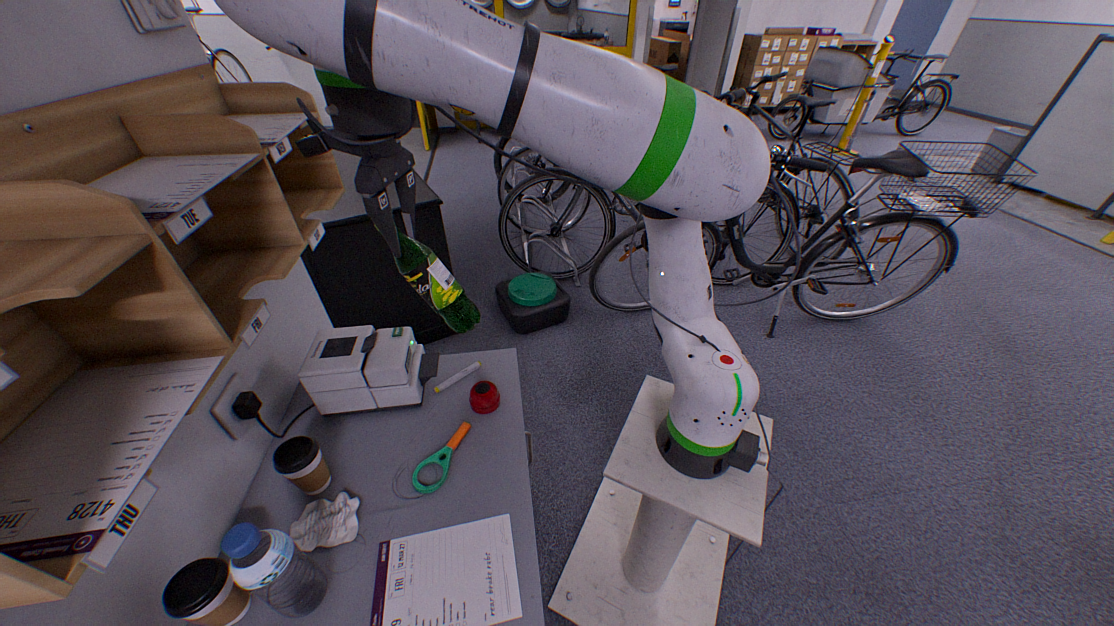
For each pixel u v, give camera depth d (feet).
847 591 4.068
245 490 2.282
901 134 17.744
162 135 1.749
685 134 1.231
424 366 2.775
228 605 1.706
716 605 3.929
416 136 16.872
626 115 1.178
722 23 17.433
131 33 1.810
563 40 1.171
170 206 1.359
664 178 1.302
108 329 1.400
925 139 17.449
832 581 4.137
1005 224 10.851
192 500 1.912
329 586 1.925
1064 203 12.046
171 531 1.784
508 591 1.914
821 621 3.869
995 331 7.313
